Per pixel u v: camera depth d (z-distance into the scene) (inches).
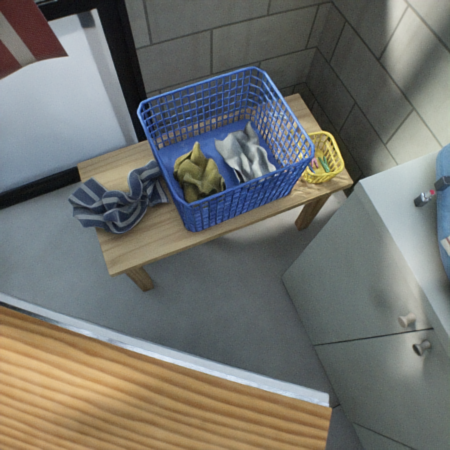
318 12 46.69
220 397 21.21
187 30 41.37
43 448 19.64
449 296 21.44
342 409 48.80
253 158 41.69
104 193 37.92
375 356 31.51
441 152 23.45
